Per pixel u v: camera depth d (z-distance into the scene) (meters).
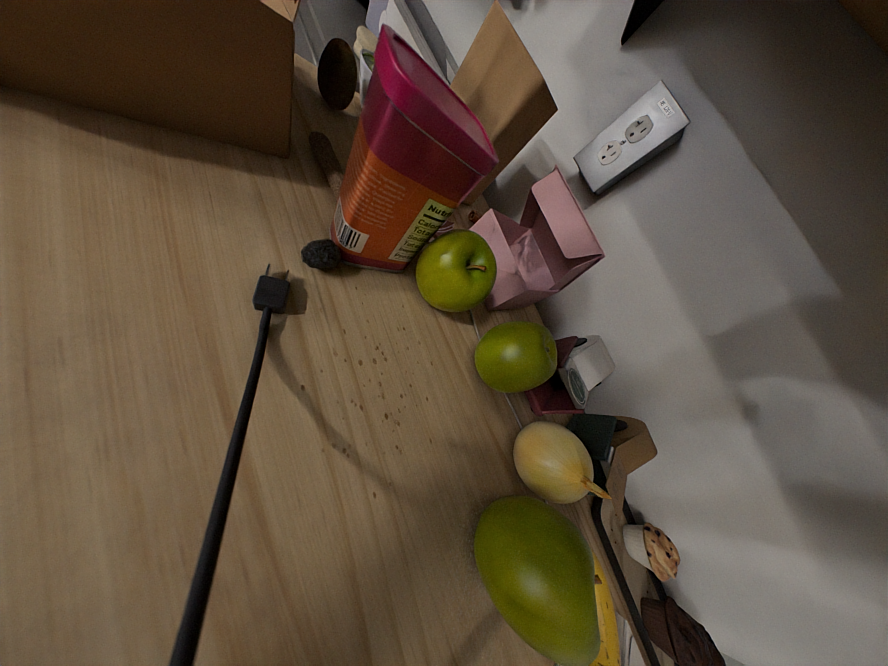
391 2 0.384
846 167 0.210
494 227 0.310
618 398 0.411
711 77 0.260
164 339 0.112
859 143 0.203
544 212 0.262
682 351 0.332
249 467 0.116
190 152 0.150
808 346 0.247
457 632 0.152
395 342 0.209
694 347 0.321
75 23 0.099
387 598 0.134
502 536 0.156
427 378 0.218
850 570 0.250
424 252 0.206
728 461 0.314
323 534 0.126
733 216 0.270
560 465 0.199
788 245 0.245
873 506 0.233
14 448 0.077
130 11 0.102
